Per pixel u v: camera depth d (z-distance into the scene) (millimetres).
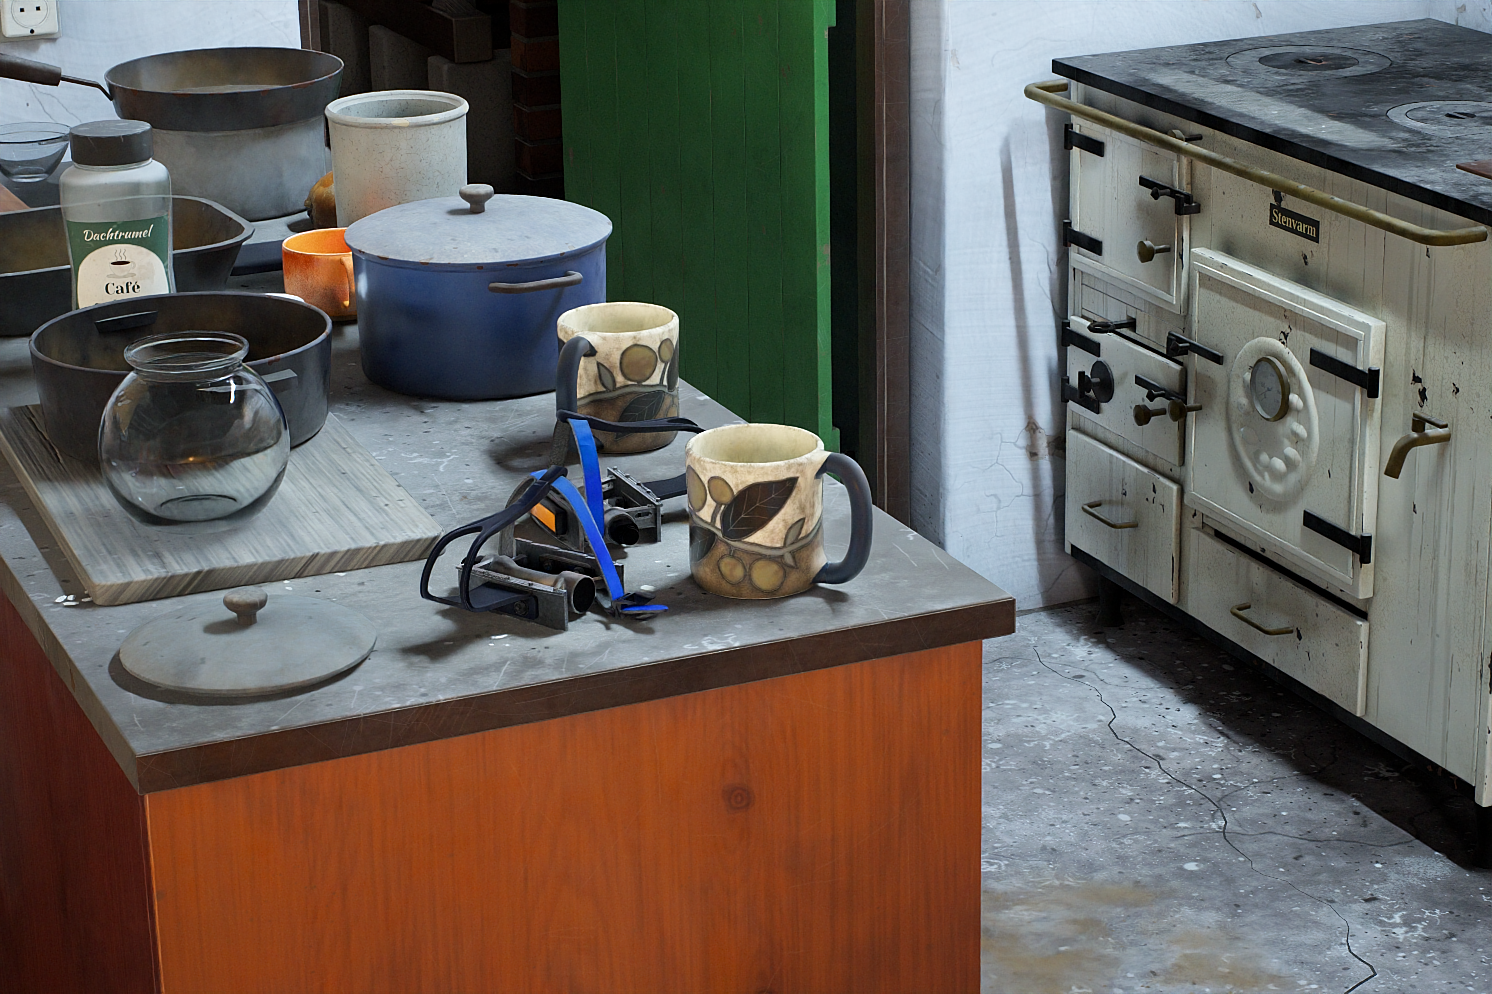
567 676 2125
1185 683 4415
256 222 3336
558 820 2161
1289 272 3978
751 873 2237
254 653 2117
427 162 3003
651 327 2620
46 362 2497
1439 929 3695
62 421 2509
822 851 2256
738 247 4827
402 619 2229
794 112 4611
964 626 2241
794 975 2276
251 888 2081
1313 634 4024
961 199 4444
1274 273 4010
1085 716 4310
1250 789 4075
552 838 2163
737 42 4719
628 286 5169
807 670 2199
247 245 3195
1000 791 4083
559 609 2196
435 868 2133
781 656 2187
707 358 4977
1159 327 4289
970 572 2298
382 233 2731
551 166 7059
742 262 4824
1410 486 3806
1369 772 4119
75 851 2298
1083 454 4506
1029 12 4404
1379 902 3763
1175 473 4307
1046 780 4113
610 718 2154
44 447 2558
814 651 2197
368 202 3012
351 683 2119
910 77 4482
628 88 5047
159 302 2673
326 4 7809
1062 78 4457
